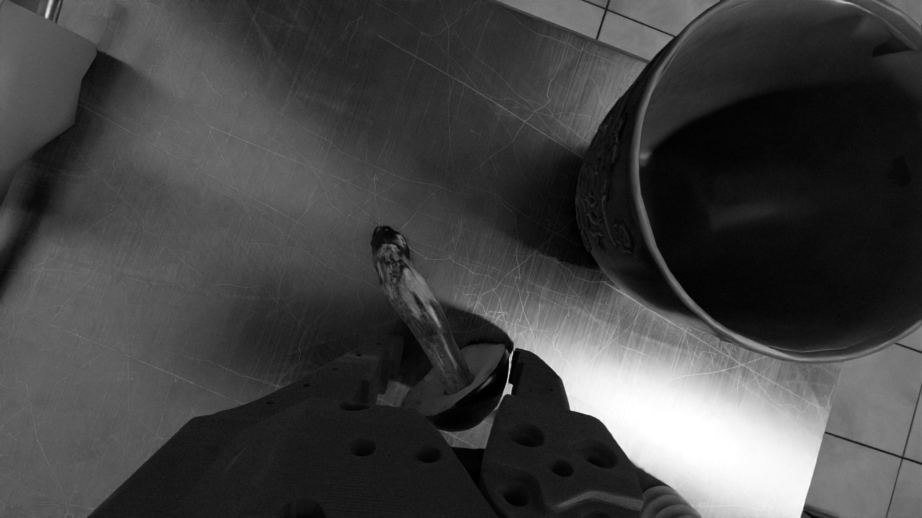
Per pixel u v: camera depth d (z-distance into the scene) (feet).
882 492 3.735
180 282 0.435
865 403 3.742
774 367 0.491
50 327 0.422
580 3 3.599
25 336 0.420
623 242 0.270
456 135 0.465
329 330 0.447
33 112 0.376
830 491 3.691
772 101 0.359
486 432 0.459
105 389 0.426
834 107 0.327
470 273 0.462
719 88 0.367
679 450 0.478
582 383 0.470
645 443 0.475
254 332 0.440
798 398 0.493
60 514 0.419
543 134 0.474
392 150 0.458
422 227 0.459
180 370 0.432
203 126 0.441
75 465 0.421
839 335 0.272
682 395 0.480
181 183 0.437
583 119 0.478
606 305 0.475
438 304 0.401
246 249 0.441
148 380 0.429
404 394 0.452
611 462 0.184
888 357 3.774
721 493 0.482
